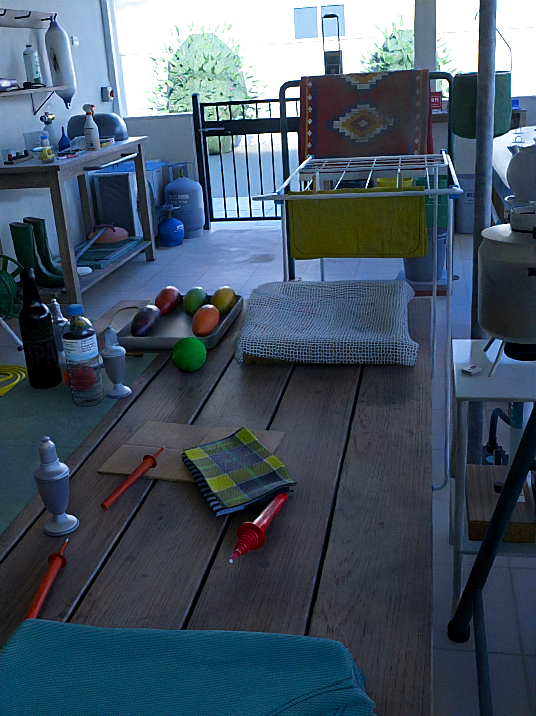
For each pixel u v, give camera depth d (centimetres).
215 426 125.5
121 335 167.6
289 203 202.5
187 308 177.8
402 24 1092.8
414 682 72.6
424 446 115.6
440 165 256.5
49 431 128.4
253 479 106.2
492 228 173.7
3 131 457.5
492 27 175.2
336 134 448.2
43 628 76.4
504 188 267.1
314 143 452.1
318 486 106.9
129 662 72.1
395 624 80.1
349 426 125.6
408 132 439.8
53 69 498.6
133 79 1325.9
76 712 67.0
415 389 135.0
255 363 151.2
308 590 86.2
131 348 163.1
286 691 68.1
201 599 85.9
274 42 1260.2
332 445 117.8
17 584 90.5
